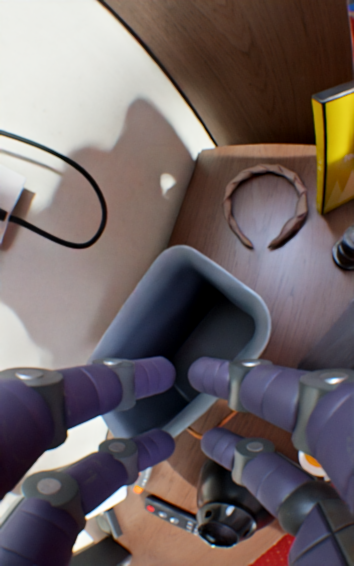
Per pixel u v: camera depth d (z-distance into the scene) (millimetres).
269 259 286
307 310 240
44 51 134
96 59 191
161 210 380
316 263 247
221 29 173
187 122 379
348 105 101
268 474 52
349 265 208
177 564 158
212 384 85
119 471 60
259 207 313
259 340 144
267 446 71
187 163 410
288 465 53
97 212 276
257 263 294
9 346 201
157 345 274
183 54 238
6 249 187
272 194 306
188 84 307
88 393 57
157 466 277
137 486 253
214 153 393
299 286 254
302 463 140
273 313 264
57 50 145
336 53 134
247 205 326
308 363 169
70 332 275
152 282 216
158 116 316
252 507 126
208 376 88
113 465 61
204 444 89
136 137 294
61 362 267
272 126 344
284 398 50
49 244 230
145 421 212
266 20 135
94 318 307
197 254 188
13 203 153
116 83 232
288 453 190
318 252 249
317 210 260
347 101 97
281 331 252
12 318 203
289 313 252
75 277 269
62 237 243
